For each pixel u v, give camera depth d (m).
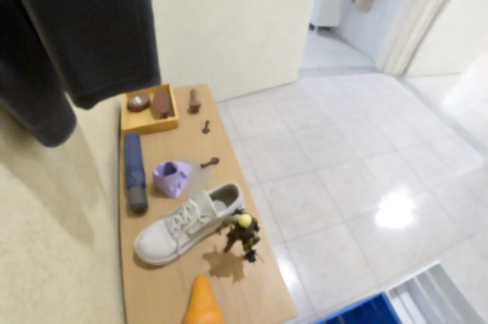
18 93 0.184
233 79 1.475
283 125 1.454
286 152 1.315
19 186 0.228
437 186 1.227
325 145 1.369
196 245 0.501
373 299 0.698
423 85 1.990
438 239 1.018
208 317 0.359
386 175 1.255
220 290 0.446
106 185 0.528
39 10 0.152
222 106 1.538
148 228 0.475
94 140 0.500
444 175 1.284
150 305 0.418
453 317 0.697
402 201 1.150
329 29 2.669
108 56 0.200
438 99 1.855
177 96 0.825
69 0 0.157
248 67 1.463
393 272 0.918
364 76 1.959
